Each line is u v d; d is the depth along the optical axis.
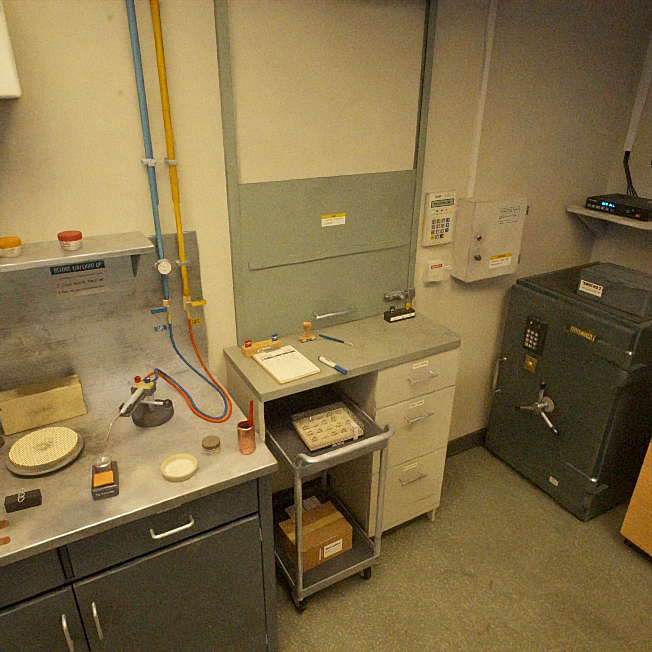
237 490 1.444
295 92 1.705
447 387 2.099
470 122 2.091
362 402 2.018
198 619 1.561
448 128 2.051
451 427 2.787
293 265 1.925
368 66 1.793
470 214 2.169
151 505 1.289
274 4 1.574
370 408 1.972
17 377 1.605
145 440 1.518
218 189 1.703
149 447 1.489
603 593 2.102
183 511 1.381
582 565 2.223
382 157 1.956
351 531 2.060
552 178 2.442
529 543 2.327
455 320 2.487
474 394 2.776
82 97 1.427
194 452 1.471
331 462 1.722
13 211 1.449
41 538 1.192
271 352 1.879
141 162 1.535
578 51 2.226
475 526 2.413
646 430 2.371
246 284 1.861
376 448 1.804
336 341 1.992
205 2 1.484
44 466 1.365
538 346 2.374
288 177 1.804
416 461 2.179
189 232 1.693
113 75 1.442
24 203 1.455
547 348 2.364
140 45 1.447
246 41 1.575
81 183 1.504
